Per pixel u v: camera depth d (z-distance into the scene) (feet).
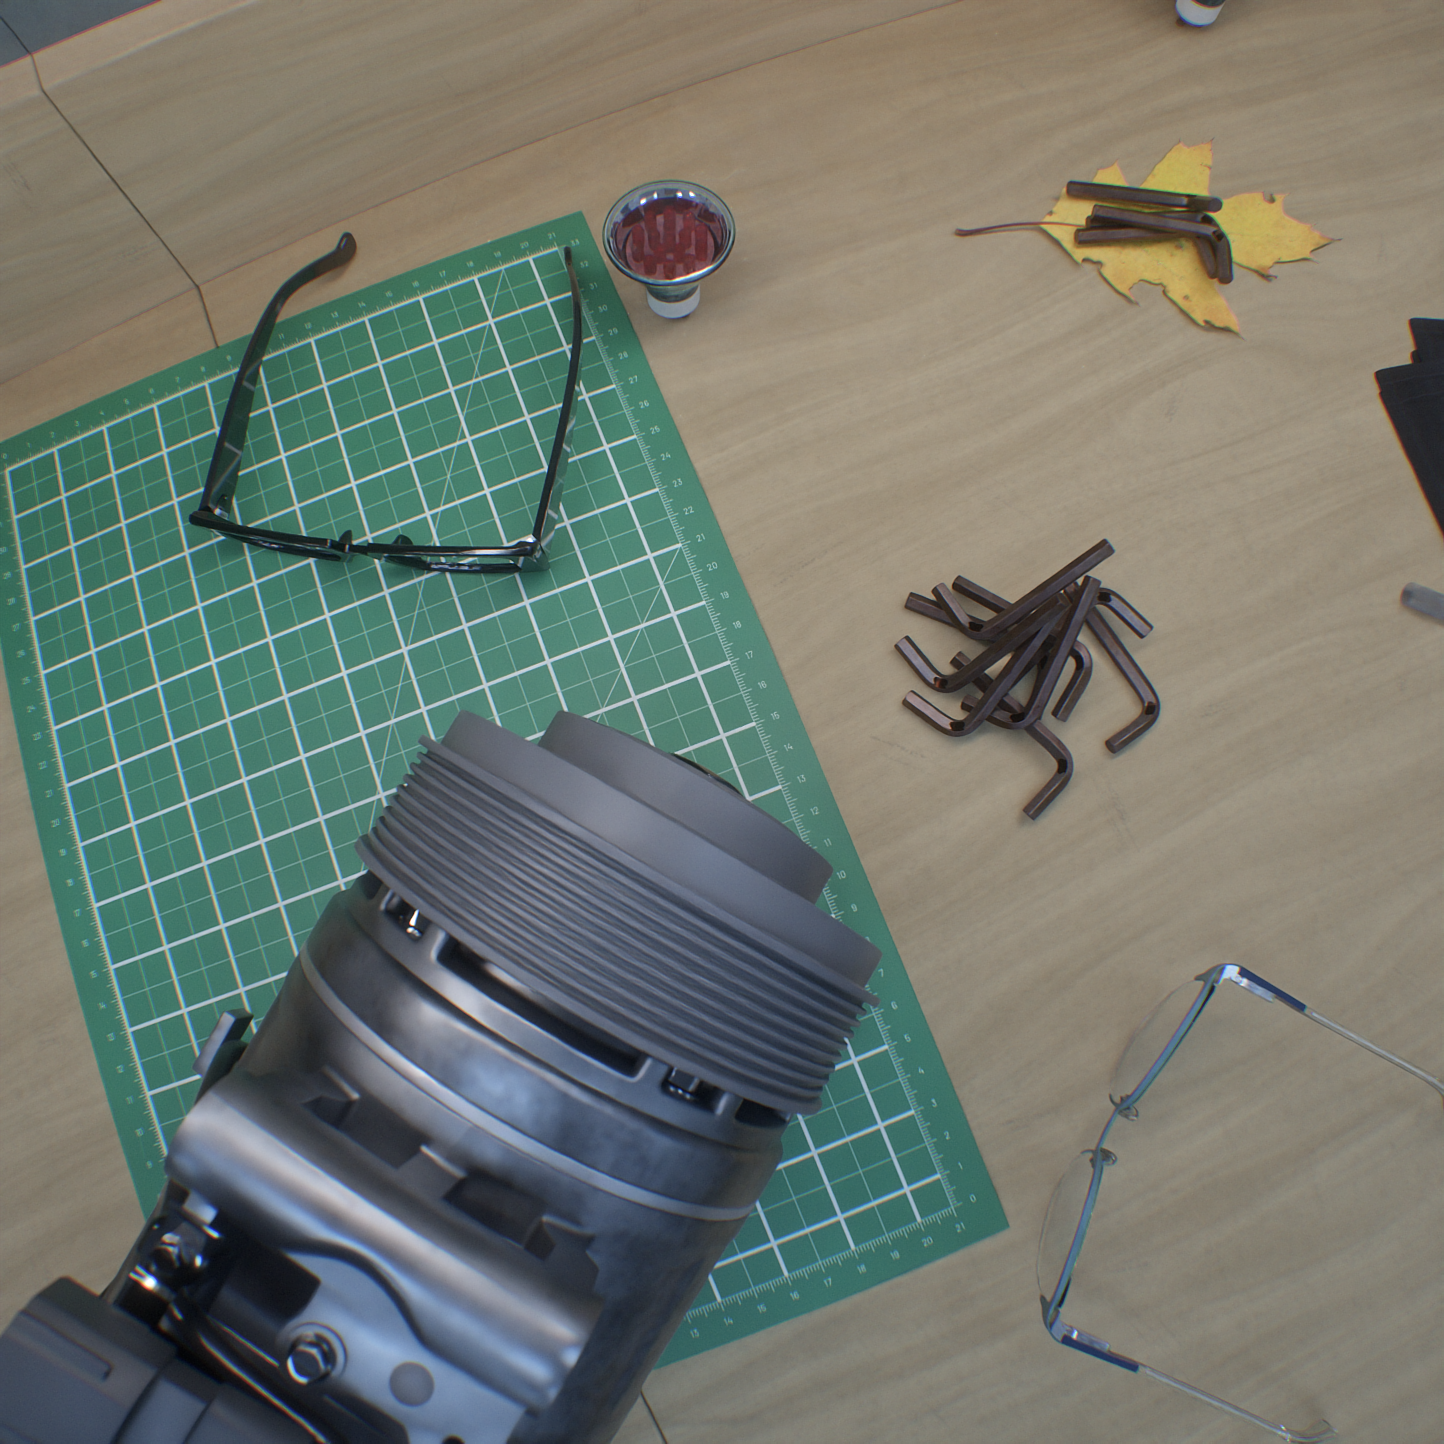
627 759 0.747
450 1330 0.492
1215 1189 1.088
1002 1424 1.032
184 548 1.268
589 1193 0.615
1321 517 1.277
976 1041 1.133
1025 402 1.314
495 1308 0.499
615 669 1.226
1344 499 1.283
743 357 1.330
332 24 1.085
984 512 1.278
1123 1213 1.085
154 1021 1.132
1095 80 1.446
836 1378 1.047
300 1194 0.510
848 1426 1.034
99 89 1.019
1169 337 1.338
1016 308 1.347
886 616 1.248
